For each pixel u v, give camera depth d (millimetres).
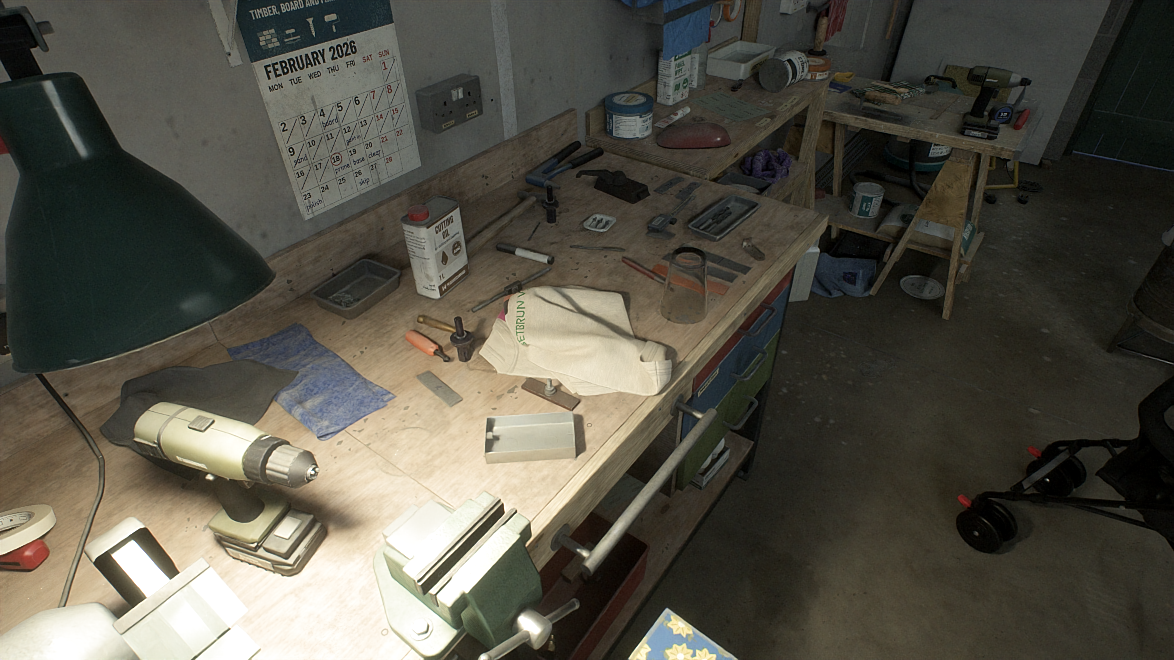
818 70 2186
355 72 1220
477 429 998
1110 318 2605
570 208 1545
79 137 390
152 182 413
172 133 1011
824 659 1592
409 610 757
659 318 1205
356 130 1267
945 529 1868
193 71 1003
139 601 704
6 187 872
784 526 1887
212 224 436
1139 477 1495
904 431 2161
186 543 852
